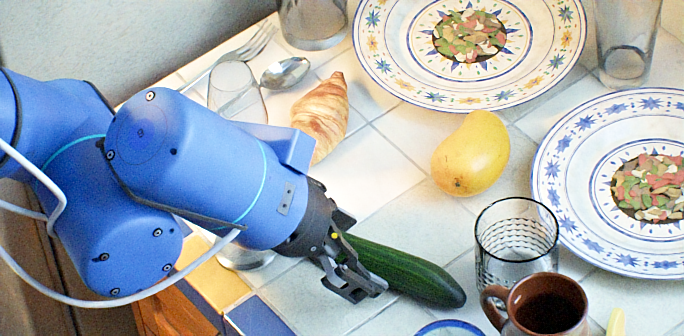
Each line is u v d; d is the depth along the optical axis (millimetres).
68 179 1808
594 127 2122
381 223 2084
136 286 1820
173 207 1771
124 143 1762
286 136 1856
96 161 1813
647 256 2003
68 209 1797
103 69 2250
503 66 2205
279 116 2194
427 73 2206
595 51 2226
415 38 2243
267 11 2375
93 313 2503
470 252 2051
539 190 2066
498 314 1941
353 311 2012
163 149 1734
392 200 2105
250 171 1802
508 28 2243
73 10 2164
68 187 1804
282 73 2233
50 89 1827
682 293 1998
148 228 1775
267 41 2256
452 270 2037
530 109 2176
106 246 1765
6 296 2443
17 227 2314
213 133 1762
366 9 2259
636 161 2097
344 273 1918
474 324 1990
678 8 2193
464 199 2098
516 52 2218
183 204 1775
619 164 2100
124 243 1771
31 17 2129
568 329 1856
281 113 2197
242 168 1792
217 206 1792
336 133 2147
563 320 1952
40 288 1842
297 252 1920
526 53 2216
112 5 2198
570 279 1894
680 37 2220
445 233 2069
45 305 2432
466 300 2011
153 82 2318
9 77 1772
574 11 2234
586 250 2010
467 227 2073
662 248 2022
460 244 2058
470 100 2158
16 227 2313
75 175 1807
